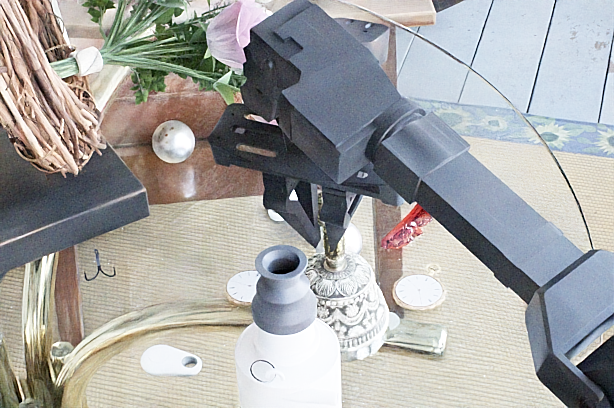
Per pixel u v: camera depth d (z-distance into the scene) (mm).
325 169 737
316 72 737
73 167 1028
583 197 2285
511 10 2842
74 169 1034
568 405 648
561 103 2539
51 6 1225
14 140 990
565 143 2419
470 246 699
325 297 957
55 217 1085
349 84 732
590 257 679
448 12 2847
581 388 632
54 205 1098
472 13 2839
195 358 980
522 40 2738
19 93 946
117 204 1104
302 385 844
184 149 1179
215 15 1147
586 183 2318
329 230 897
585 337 651
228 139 867
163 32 1261
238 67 1105
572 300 658
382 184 821
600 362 635
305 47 747
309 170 837
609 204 2266
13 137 982
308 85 730
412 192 713
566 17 2809
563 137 2435
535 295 666
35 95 945
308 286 827
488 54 2697
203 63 1225
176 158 1182
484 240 686
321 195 933
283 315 822
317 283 961
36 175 1135
